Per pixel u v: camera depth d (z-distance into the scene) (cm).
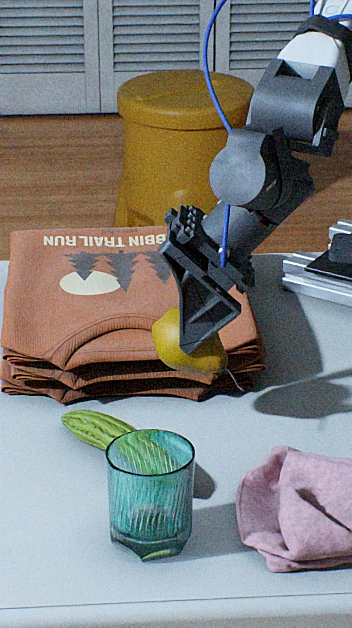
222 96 368.1
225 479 142.8
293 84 139.0
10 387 157.6
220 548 132.3
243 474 143.6
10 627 124.2
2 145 454.1
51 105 476.7
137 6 466.7
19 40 467.7
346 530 128.3
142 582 127.7
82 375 155.8
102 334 159.7
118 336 159.7
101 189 420.1
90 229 183.5
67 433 150.7
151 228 184.0
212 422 152.8
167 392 157.0
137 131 368.1
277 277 185.9
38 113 477.5
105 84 474.8
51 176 429.6
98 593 126.3
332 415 154.1
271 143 134.1
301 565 128.8
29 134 463.7
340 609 126.0
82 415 147.8
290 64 141.4
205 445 148.6
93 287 169.1
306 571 129.2
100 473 143.8
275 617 125.7
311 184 141.5
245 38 472.2
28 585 127.4
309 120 137.3
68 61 471.0
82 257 177.0
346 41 141.2
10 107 476.0
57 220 398.8
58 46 470.0
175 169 366.8
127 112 366.9
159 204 372.2
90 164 438.9
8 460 146.0
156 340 147.4
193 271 139.4
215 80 377.3
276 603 125.8
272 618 125.7
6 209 406.0
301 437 150.0
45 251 178.5
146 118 362.5
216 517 136.8
